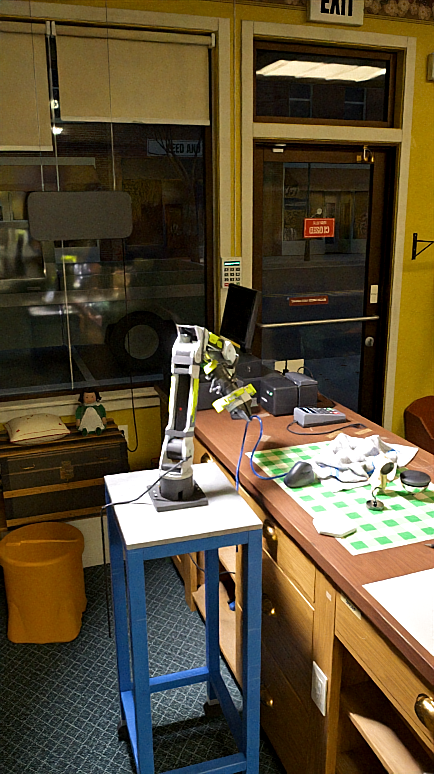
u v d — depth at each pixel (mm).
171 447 1674
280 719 1866
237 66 3165
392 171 3634
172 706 2239
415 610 1244
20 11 2774
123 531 1535
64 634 2563
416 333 3948
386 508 1673
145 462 3557
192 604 2768
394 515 1634
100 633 2638
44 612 2525
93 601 2859
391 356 3912
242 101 3205
